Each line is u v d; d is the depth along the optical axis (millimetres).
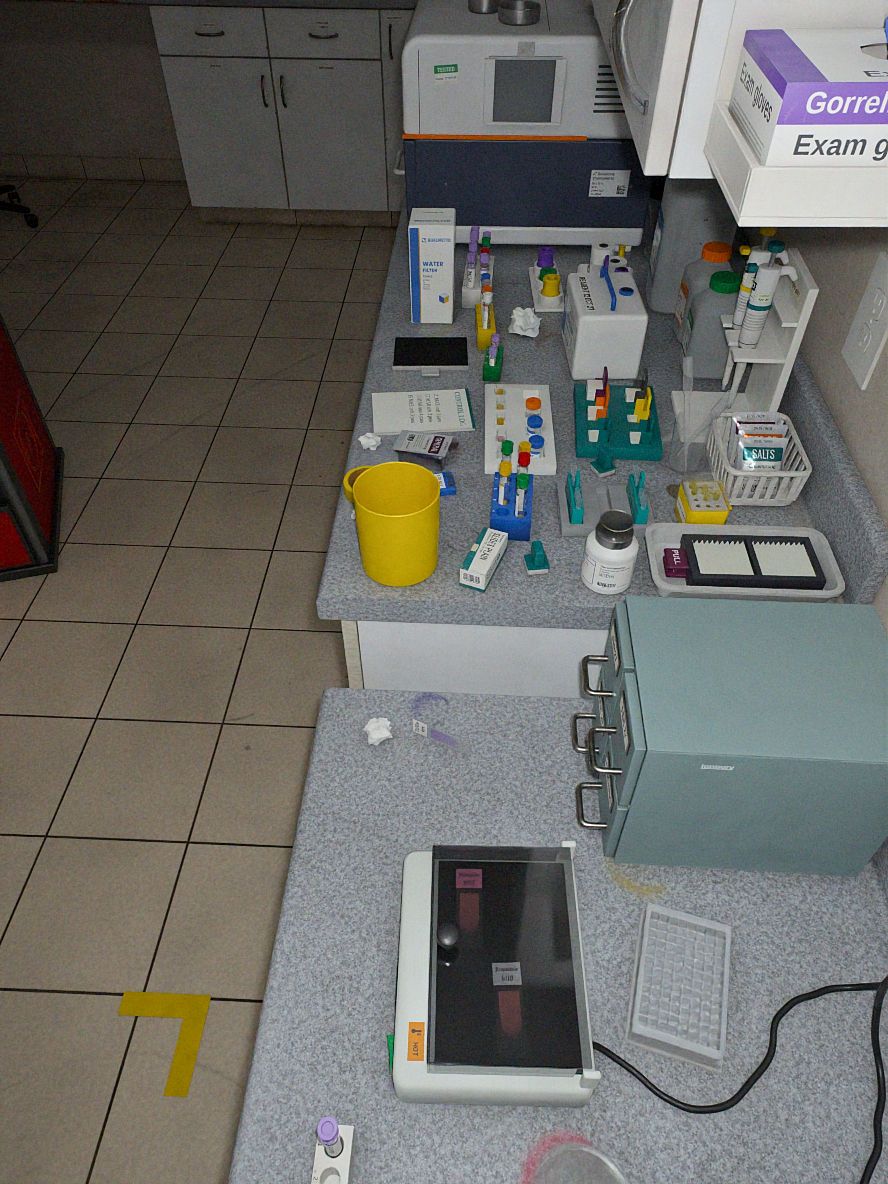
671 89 630
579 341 1262
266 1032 773
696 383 1305
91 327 3285
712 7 592
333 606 994
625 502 1077
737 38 602
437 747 988
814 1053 760
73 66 4017
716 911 850
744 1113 728
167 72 3461
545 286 1455
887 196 539
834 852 842
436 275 1381
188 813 1796
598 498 1102
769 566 979
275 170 3703
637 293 1285
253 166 3697
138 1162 1364
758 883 871
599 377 1306
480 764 972
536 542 995
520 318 1388
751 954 820
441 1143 713
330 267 3656
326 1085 743
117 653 2113
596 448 1157
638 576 1004
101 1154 1372
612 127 1474
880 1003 725
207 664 2086
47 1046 1483
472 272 1444
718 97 628
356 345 3187
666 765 751
